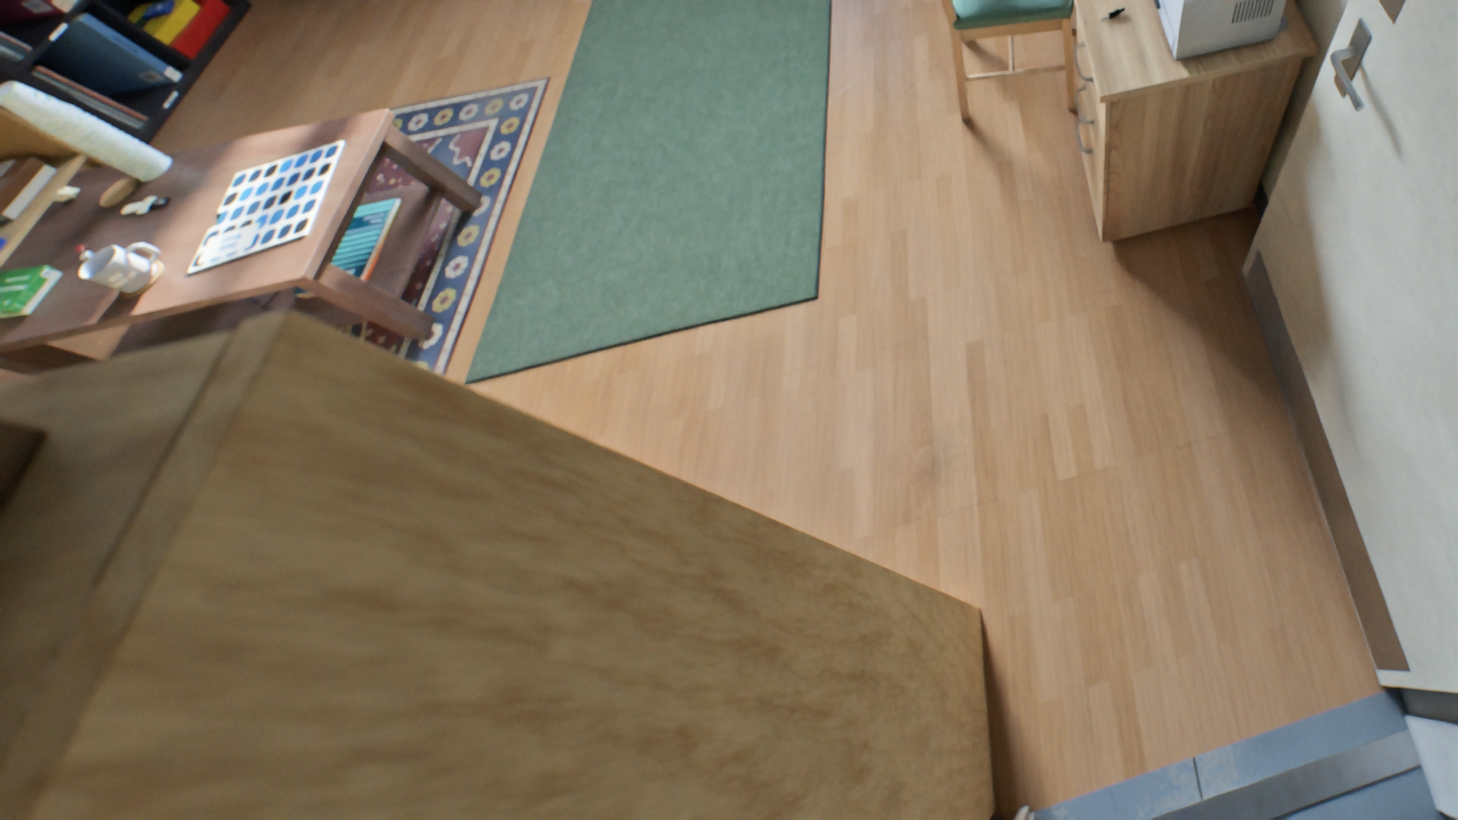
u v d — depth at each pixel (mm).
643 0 2908
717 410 1932
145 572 181
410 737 242
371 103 2636
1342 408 1517
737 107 2554
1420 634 1313
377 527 241
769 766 498
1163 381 1934
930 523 1752
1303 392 1734
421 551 256
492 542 288
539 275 2186
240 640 197
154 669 178
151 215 1850
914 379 1962
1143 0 1738
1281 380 1885
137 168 1887
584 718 325
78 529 188
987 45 2697
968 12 2108
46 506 192
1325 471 1665
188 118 2626
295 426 220
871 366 1988
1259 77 1675
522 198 2363
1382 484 1379
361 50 2803
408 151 2105
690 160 2423
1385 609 1446
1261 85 1704
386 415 250
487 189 2383
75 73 2564
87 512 190
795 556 599
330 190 1876
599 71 2682
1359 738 1487
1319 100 1411
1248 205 2199
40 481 195
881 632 820
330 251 1843
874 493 1796
